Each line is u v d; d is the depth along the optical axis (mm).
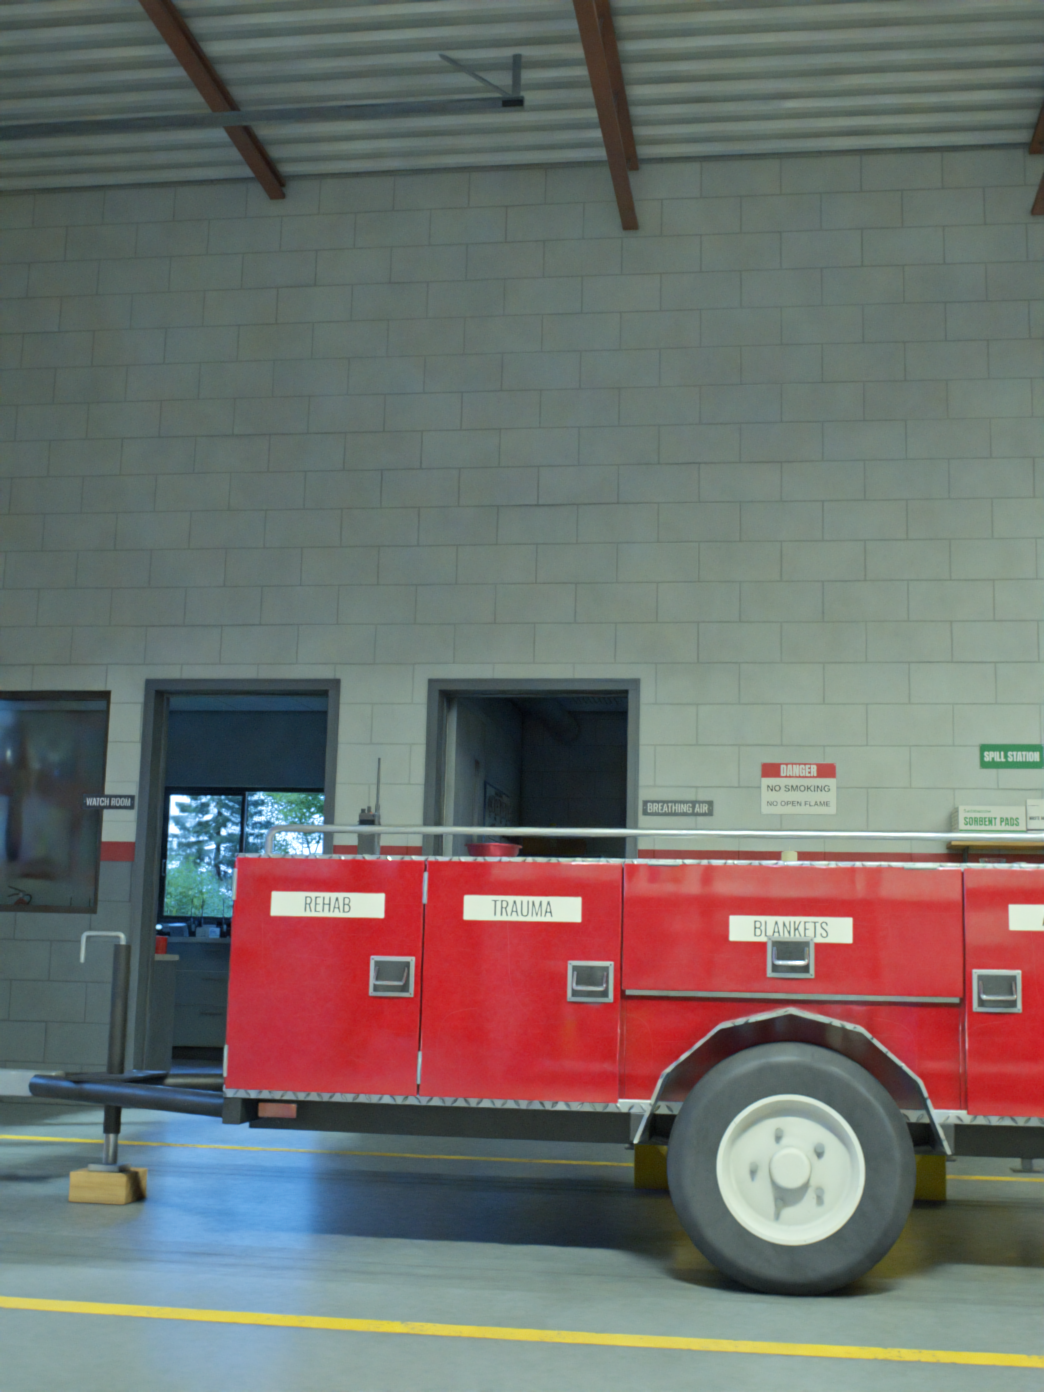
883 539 8205
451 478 8581
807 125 8265
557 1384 3003
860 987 4119
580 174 8752
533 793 12920
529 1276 4057
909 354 8337
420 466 8616
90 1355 3121
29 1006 8450
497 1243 4532
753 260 8536
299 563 8626
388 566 8553
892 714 8060
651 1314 3639
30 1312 3481
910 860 7935
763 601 8241
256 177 8734
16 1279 3832
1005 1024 4057
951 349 8310
